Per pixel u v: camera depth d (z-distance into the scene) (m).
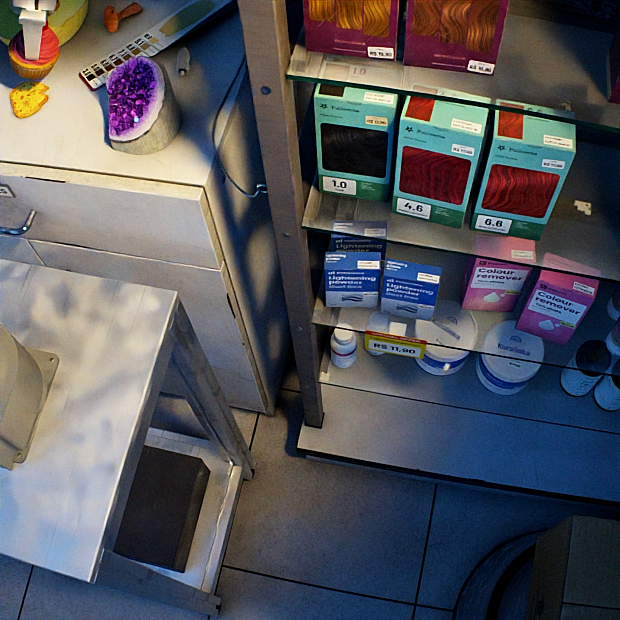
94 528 0.713
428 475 1.422
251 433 1.586
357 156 0.741
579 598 0.847
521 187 0.699
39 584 1.449
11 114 0.896
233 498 1.387
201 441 1.440
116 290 0.832
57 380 0.786
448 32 0.543
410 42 0.560
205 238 0.900
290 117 0.641
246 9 0.520
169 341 0.837
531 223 0.749
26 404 0.737
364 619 1.403
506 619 1.157
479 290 0.962
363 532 1.482
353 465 1.517
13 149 0.869
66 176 0.847
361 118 0.686
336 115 0.690
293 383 1.633
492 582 1.225
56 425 0.763
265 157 0.686
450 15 0.527
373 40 0.570
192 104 0.883
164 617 1.417
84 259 1.029
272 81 0.588
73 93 0.904
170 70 0.912
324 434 1.445
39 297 0.833
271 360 1.465
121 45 0.939
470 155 0.672
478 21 0.527
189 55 0.910
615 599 0.842
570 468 1.390
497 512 1.486
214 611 1.360
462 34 0.542
